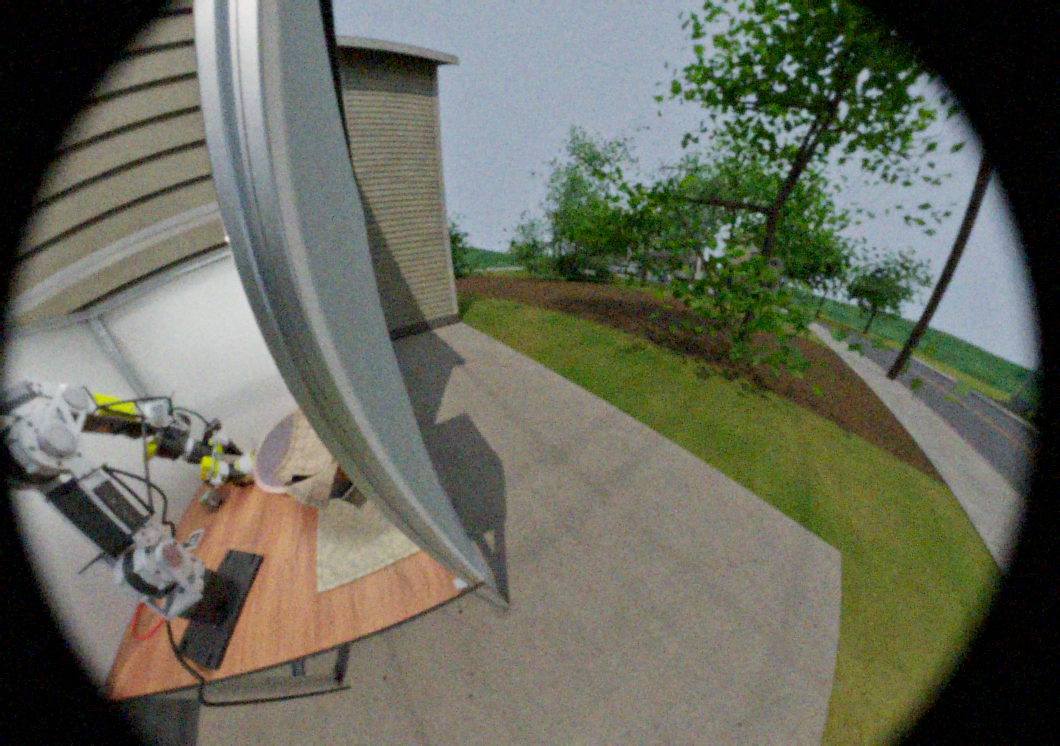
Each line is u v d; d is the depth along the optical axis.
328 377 0.067
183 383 0.249
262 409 0.430
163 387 0.208
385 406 0.144
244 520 0.261
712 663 0.331
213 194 0.199
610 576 0.730
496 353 2.840
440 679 0.399
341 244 0.103
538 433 1.567
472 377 2.318
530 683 0.403
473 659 0.474
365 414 0.082
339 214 0.102
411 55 1.282
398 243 2.986
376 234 2.711
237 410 0.378
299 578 0.209
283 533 0.268
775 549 0.591
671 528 0.866
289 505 0.325
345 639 0.156
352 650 0.420
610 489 1.129
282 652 0.109
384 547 0.291
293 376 0.058
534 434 1.561
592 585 0.709
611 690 0.352
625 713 0.277
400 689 0.345
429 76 1.632
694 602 0.547
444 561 0.173
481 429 1.625
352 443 0.083
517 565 0.814
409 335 3.833
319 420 0.070
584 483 1.184
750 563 0.592
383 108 1.663
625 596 0.644
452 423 1.692
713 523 0.826
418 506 0.122
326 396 0.069
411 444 0.226
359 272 0.180
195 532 0.188
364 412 0.082
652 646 0.452
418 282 3.503
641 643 0.472
